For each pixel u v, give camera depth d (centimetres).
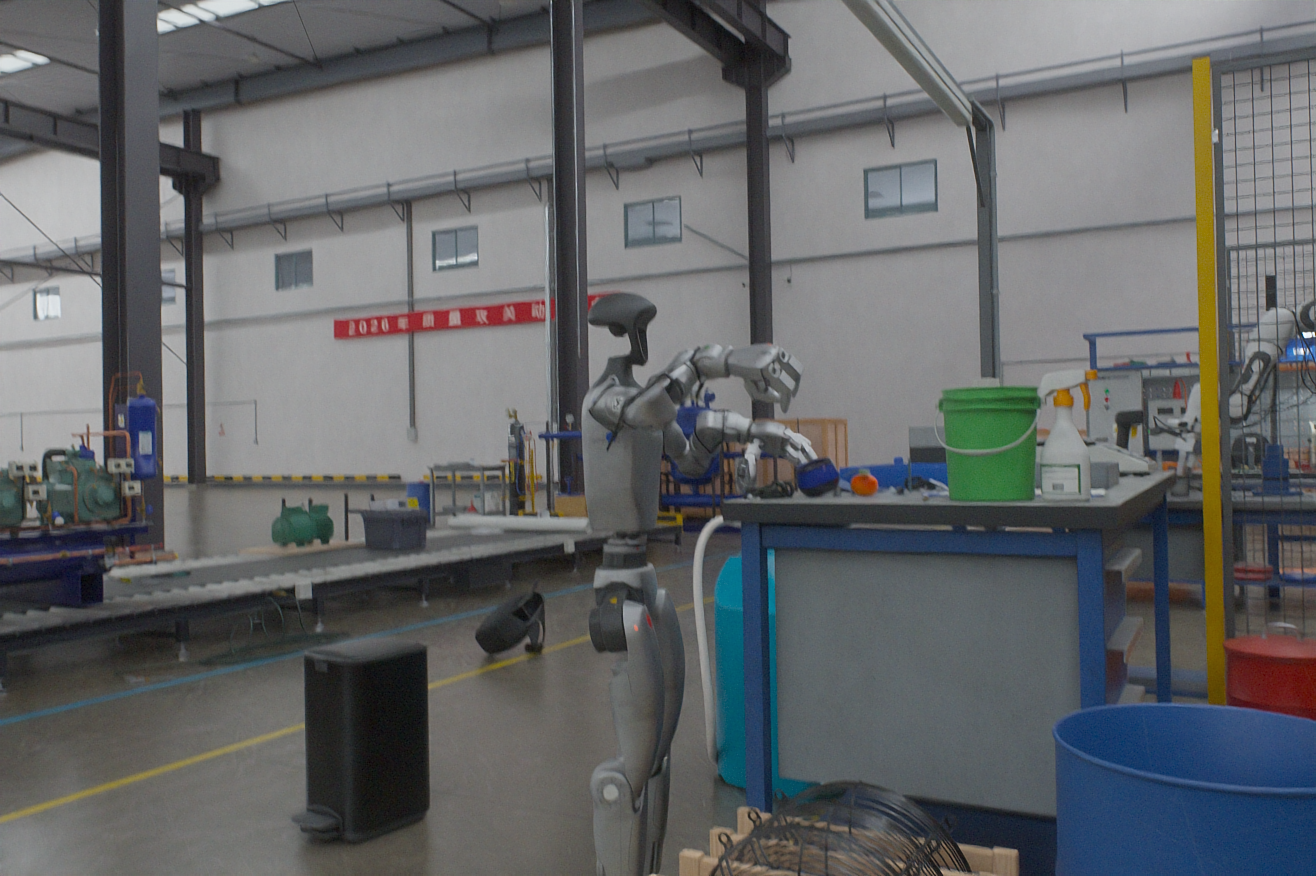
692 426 1241.0
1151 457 689.3
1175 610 616.7
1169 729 163.3
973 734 189.3
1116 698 198.0
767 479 1321.1
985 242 360.1
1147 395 671.5
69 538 547.0
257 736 379.5
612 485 207.9
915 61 279.9
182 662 501.5
